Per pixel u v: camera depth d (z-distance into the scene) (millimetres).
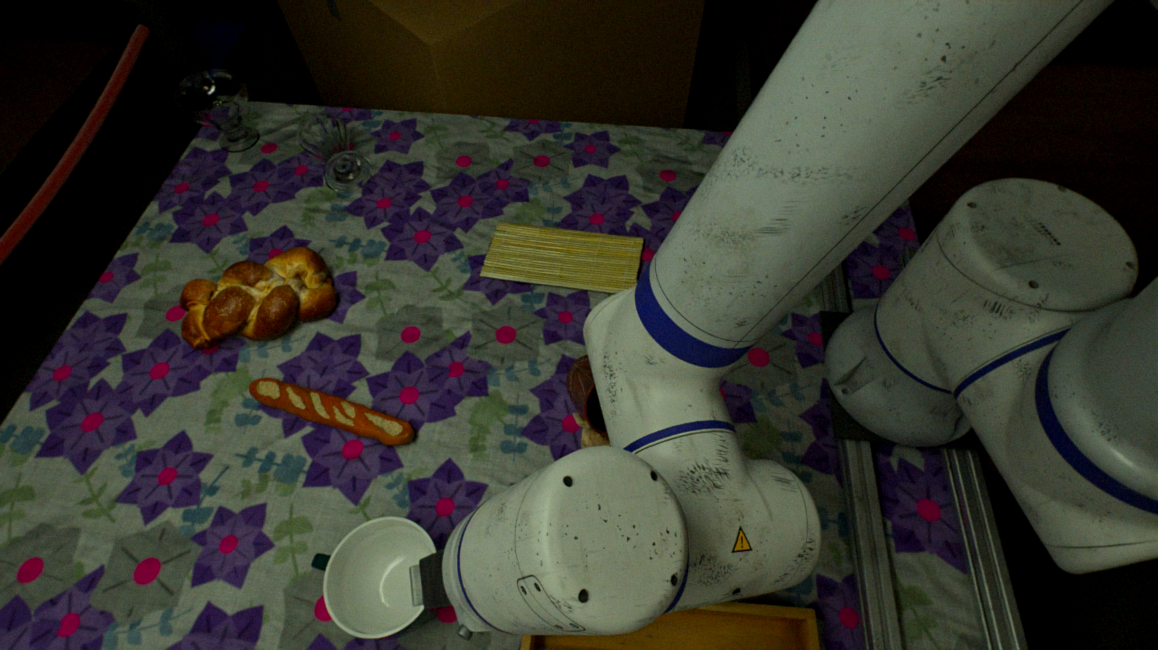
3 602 662
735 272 336
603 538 300
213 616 652
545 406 781
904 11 224
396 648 633
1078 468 414
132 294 887
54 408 789
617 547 301
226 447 756
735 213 317
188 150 1054
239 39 2541
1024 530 1526
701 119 2393
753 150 298
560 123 1080
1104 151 1450
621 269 886
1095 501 427
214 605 658
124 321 861
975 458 705
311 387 800
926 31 223
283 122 1092
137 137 2379
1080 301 479
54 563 684
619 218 955
